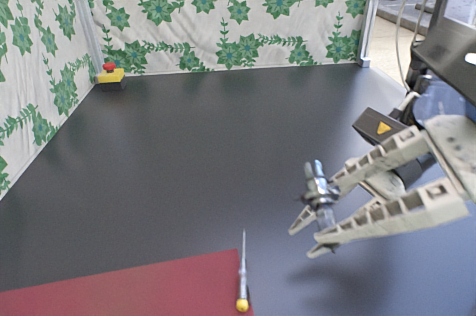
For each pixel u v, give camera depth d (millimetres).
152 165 680
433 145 275
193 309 404
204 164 676
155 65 1143
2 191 612
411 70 697
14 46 679
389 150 324
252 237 504
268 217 539
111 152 730
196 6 1045
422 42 244
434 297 407
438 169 629
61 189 624
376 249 474
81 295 426
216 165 671
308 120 820
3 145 624
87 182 639
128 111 908
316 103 903
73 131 822
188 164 678
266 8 1063
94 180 644
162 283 437
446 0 453
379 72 1098
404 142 298
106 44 1092
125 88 1058
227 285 431
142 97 988
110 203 584
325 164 658
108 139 780
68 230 531
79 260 479
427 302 402
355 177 322
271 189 599
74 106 936
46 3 820
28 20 737
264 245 490
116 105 947
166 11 1047
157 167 673
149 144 753
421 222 231
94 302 417
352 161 446
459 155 230
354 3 1072
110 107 936
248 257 472
